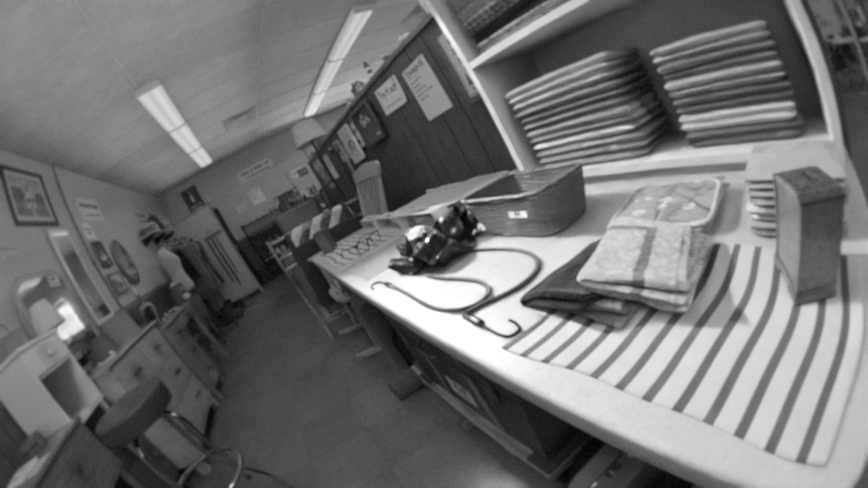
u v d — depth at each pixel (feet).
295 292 14.538
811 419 0.305
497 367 1.159
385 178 7.695
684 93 1.425
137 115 7.868
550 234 1.988
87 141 6.852
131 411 2.375
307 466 3.998
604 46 2.155
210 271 15.728
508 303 1.536
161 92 7.288
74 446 2.002
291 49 10.111
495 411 2.664
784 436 0.336
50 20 2.241
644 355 0.846
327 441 4.429
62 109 4.681
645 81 1.879
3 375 1.856
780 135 1.025
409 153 6.105
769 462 0.319
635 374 0.801
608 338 1.000
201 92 9.431
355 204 10.955
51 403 2.271
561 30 2.073
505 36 2.137
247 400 6.666
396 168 6.920
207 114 11.523
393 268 2.593
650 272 0.976
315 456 4.169
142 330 5.658
